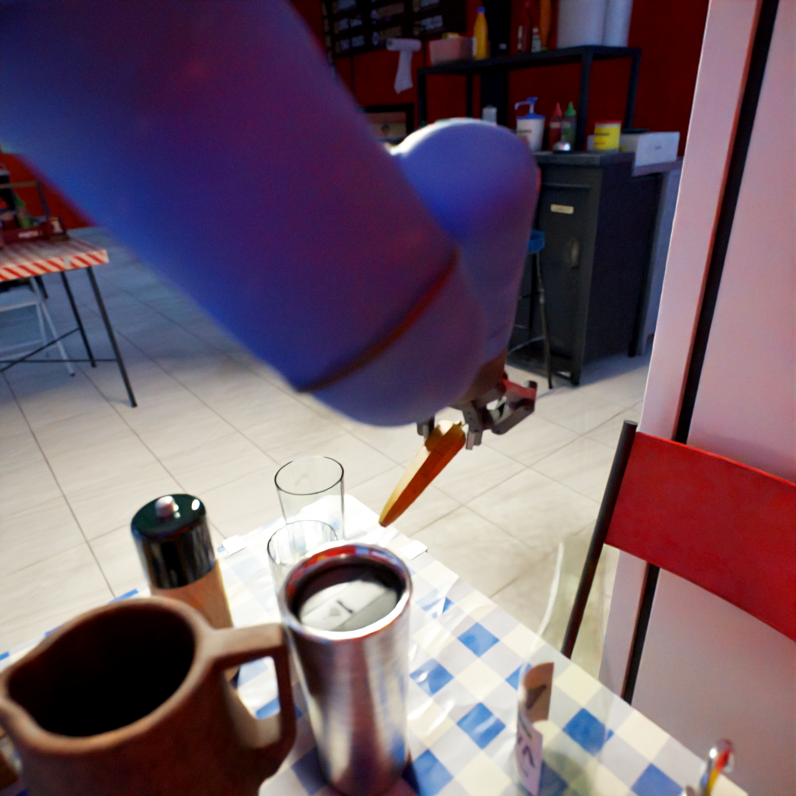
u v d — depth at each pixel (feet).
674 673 2.877
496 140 0.901
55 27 0.376
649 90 12.014
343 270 0.540
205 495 6.700
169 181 0.478
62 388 9.695
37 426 8.469
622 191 8.111
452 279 0.639
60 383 9.893
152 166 0.471
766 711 2.536
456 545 5.742
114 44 0.401
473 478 6.785
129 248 0.531
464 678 1.649
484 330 0.785
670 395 2.415
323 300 0.549
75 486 6.991
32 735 0.929
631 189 8.241
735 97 1.892
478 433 1.590
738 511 2.187
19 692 1.047
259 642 1.112
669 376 2.391
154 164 0.470
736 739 2.709
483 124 0.928
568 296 8.622
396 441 7.634
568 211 8.158
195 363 10.460
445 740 1.488
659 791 1.357
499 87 14.825
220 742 1.101
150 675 1.297
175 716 0.980
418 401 0.769
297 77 0.488
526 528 5.931
